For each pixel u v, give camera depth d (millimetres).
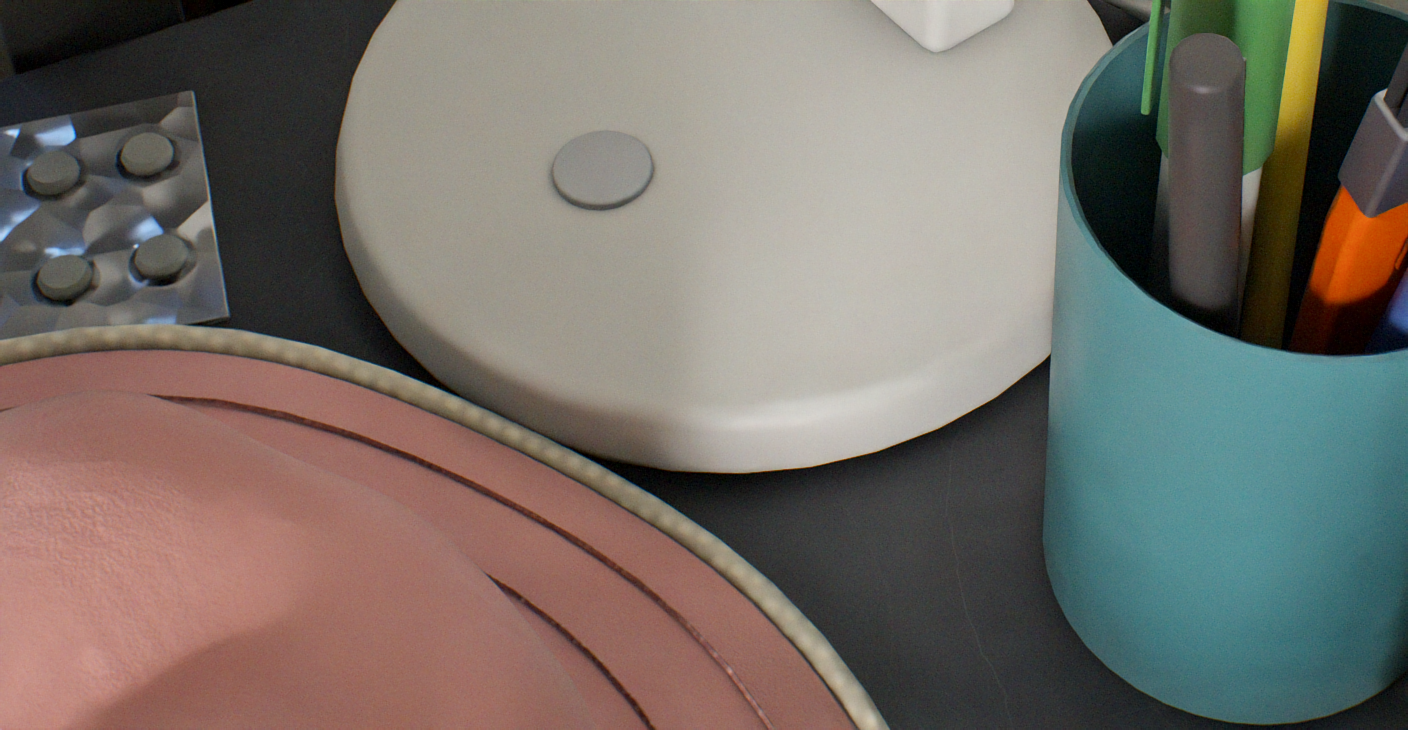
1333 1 421
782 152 499
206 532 338
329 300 496
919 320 474
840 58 516
